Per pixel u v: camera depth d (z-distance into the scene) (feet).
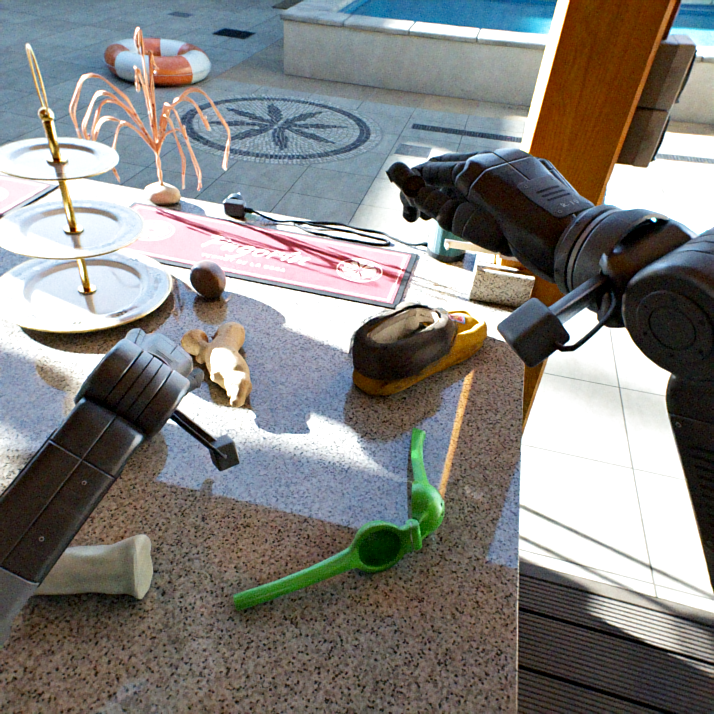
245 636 2.035
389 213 12.108
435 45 18.227
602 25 2.976
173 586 2.157
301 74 19.530
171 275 3.780
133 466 2.567
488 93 18.600
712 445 1.182
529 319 1.047
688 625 5.637
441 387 3.107
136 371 1.705
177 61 17.190
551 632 5.458
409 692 1.935
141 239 4.079
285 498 2.485
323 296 3.714
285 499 2.481
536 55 17.803
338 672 1.966
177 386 1.755
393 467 2.656
